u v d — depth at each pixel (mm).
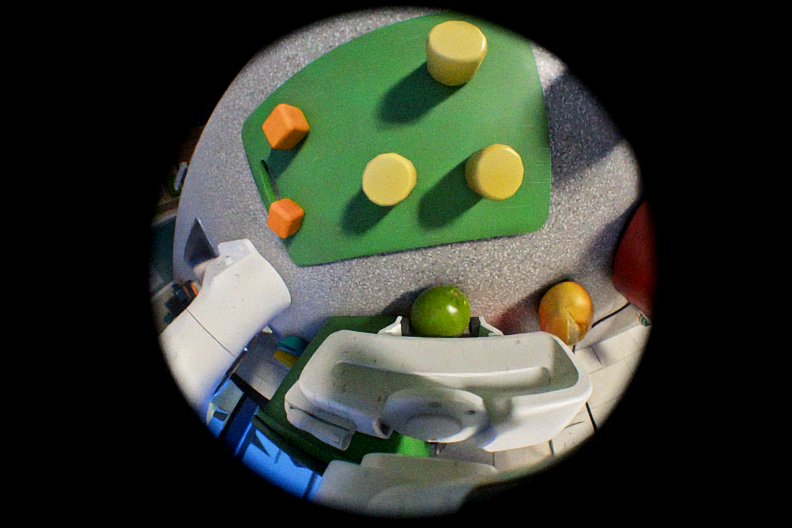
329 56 64
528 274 156
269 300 209
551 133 80
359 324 223
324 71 72
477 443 56
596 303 157
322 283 217
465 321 140
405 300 206
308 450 73
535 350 83
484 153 74
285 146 98
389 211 136
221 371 114
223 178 145
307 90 82
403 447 87
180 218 219
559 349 73
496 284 171
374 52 63
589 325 112
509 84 63
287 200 133
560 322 126
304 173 125
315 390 73
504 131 85
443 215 130
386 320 217
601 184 84
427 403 59
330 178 126
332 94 85
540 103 64
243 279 177
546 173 92
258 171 127
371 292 208
